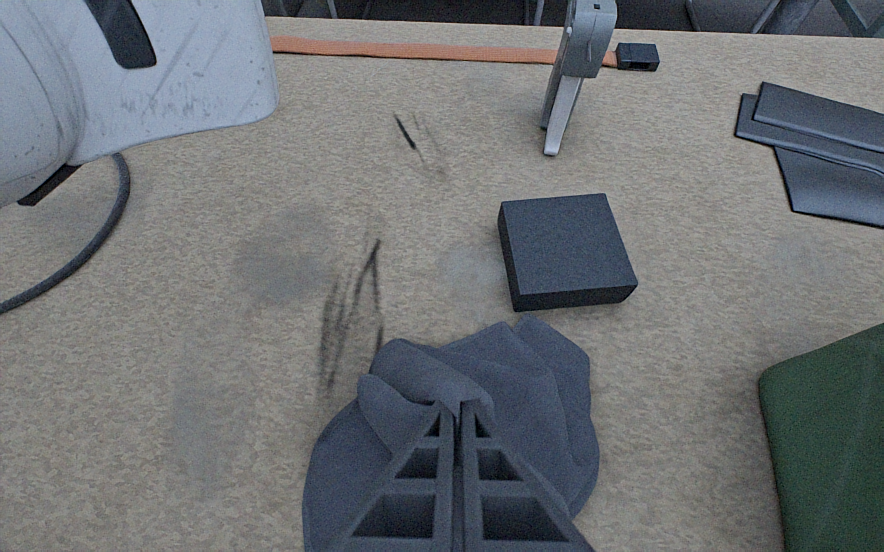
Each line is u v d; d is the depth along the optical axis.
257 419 0.262
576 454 0.230
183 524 0.235
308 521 0.232
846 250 0.313
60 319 0.300
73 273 0.318
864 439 0.191
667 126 0.382
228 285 0.310
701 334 0.283
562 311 0.294
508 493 0.076
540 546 0.065
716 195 0.341
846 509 0.193
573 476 0.218
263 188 0.356
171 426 0.261
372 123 0.393
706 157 0.362
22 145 0.096
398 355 0.209
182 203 0.350
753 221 0.328
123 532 0.234
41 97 0.096
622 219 0.331
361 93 0.415
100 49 0.103
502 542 0.066
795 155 0.357
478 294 0.302
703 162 0.359
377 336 0.288
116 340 0.291
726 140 0.371
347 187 0.355
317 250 0.324
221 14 0.106
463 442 0.091
